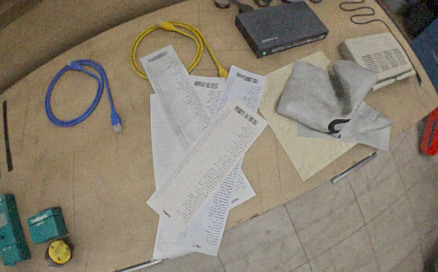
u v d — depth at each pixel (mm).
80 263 297
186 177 330
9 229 274
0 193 316
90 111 348
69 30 361
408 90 376
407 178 1112
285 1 415
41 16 292
